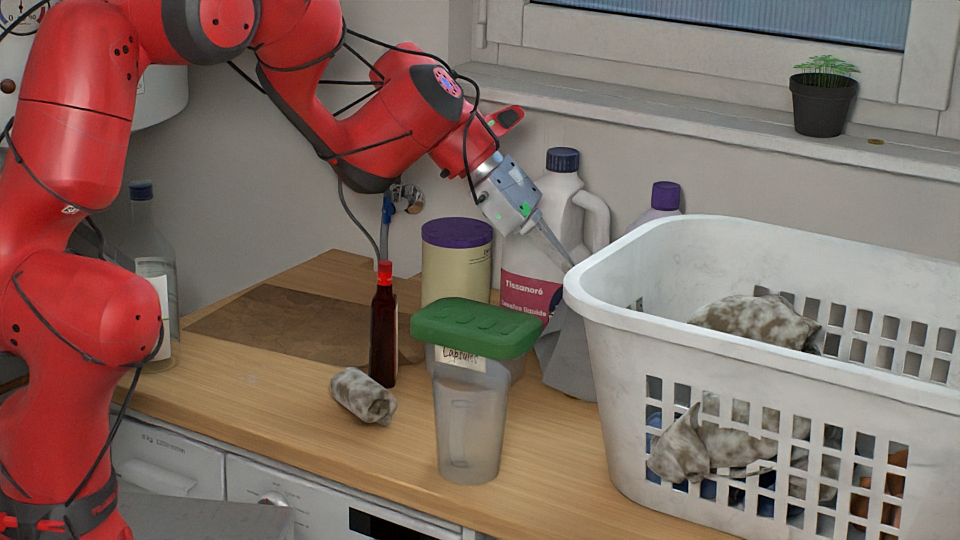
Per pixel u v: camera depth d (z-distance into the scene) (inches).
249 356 78.06
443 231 83.00
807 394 56.30
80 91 51.63
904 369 76.07
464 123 70.03
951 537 56.27
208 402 72.53
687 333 57.34
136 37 53.67
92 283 51.05
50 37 51.92
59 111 51.51
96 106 51.93
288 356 78.22
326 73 91.10
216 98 96.86
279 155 95.35
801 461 59.21
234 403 72.51
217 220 100.30
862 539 61.52
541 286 78.88
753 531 60.96
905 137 73.67
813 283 69.20
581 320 72.58
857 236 75.24
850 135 73.80
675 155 79.55
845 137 73.32
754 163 77.14
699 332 57.20
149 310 51.81
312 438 69.16
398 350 76.10
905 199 73.25
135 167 103.15
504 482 65.62
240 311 83.99
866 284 67.84
